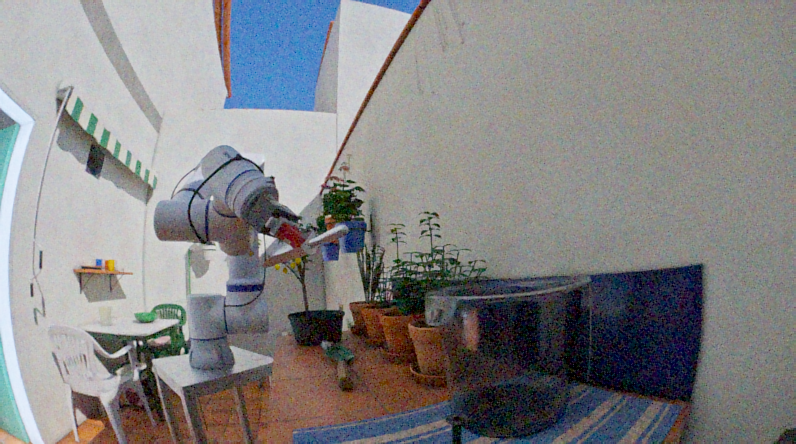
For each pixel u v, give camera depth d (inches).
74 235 44.94
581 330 15.16
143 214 94.12
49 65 19.77
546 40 16.17
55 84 24.96
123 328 52.05
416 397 17.52
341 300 90.34
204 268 105.27
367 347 32.37
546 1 14.86
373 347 32.24
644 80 9.87
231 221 21.01
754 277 4.64
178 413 56.79
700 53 5.65
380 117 52.37
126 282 76.78
